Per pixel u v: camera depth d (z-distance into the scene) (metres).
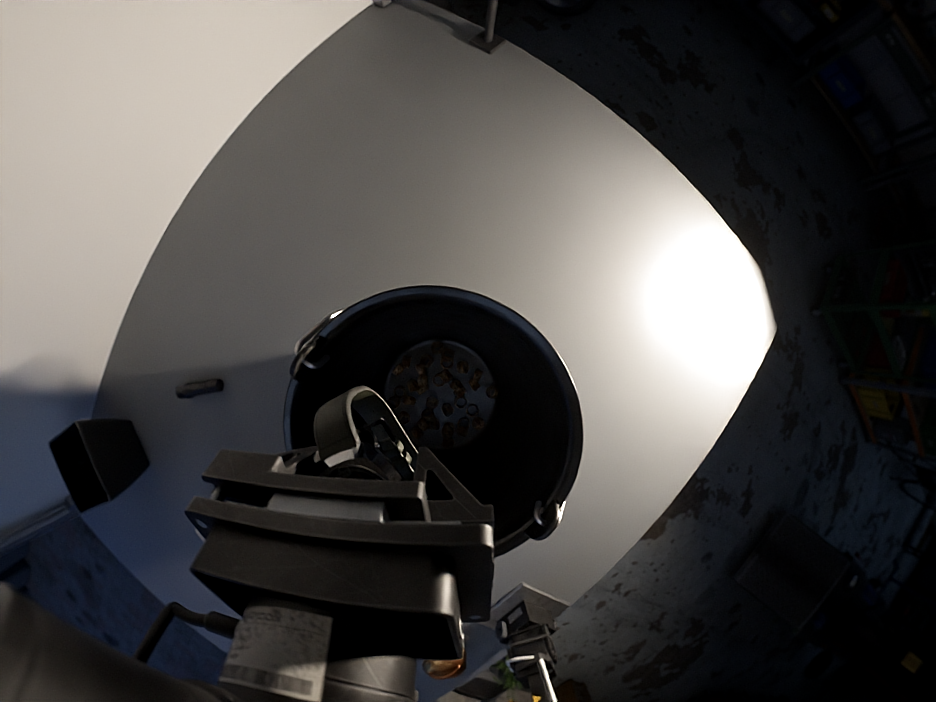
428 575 0.073
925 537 1.741
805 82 1.412
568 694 1.483
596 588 1.543
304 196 0.542
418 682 0.630
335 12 0.463
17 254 0.233
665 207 0.578
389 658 0.062
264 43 0.405
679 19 1.338
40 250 0.267
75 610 1.385
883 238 1.448
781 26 1.108
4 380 0.274
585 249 0.575
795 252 1.483
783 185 1.451
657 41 1.347
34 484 0.392
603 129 0.561
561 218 0.569
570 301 0.580
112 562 1.384
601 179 0.568
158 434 0.552
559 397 0.332
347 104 0.531
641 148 0.567
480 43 0.522
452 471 0.511
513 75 0.544
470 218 0.561
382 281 0.561
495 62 0.539
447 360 0.549
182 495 0.564
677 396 0.604
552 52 1.332
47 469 0.425
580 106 0.555
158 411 0.549
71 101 0.199
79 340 0.424
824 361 1.552
